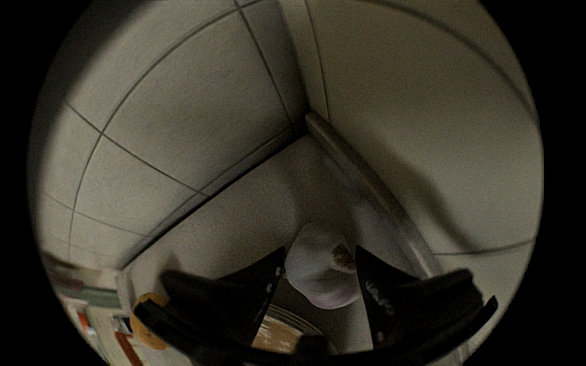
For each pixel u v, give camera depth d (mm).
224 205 189
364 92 79
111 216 136
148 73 78
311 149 186
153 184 154
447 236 62
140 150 118
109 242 159
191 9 60
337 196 158
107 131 81
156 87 91
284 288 135
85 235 111
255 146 203
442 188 57
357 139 123
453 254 58
